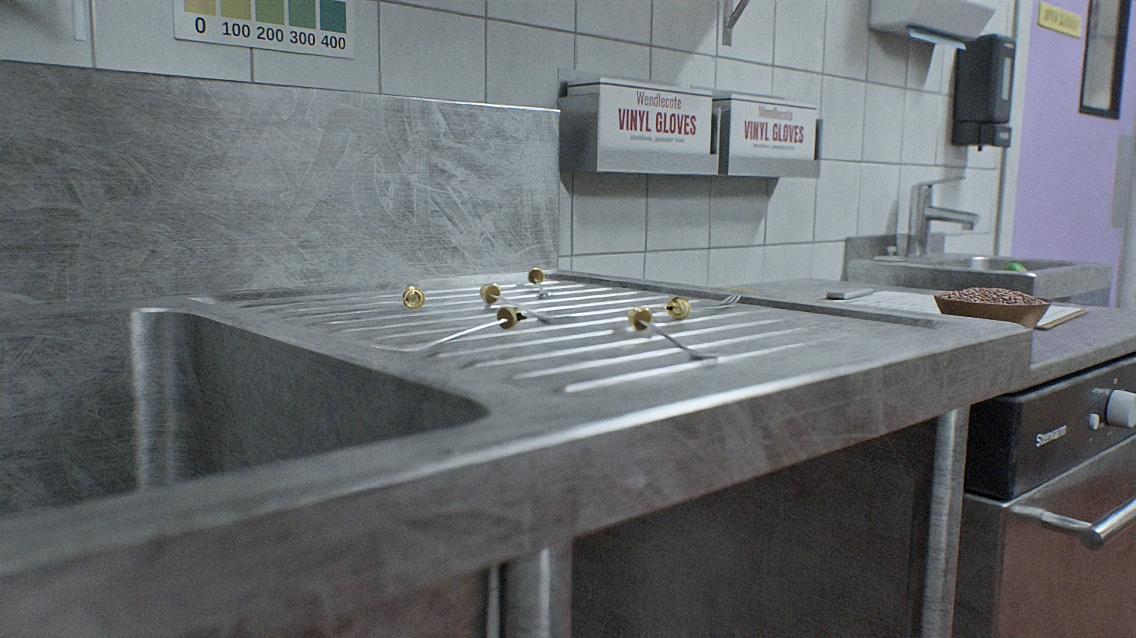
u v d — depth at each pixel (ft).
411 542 1.205
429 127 3.499
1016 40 7.175
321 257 3.259
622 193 4.462
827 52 5.498
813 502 3.274
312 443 2.106
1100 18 33.177
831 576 3.245
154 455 2.689
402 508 1.189
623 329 2.489
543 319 2.679
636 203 4.537
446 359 2.052
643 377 1.893
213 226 2.987
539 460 1.343
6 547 0.910
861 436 1.977
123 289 2.823
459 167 3.614
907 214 6.395
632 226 4.537
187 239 2.936
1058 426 2.951
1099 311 4.114
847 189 5.831
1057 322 3.670
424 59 3.621
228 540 1.034
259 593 1.067
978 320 2.634
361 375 1.921
